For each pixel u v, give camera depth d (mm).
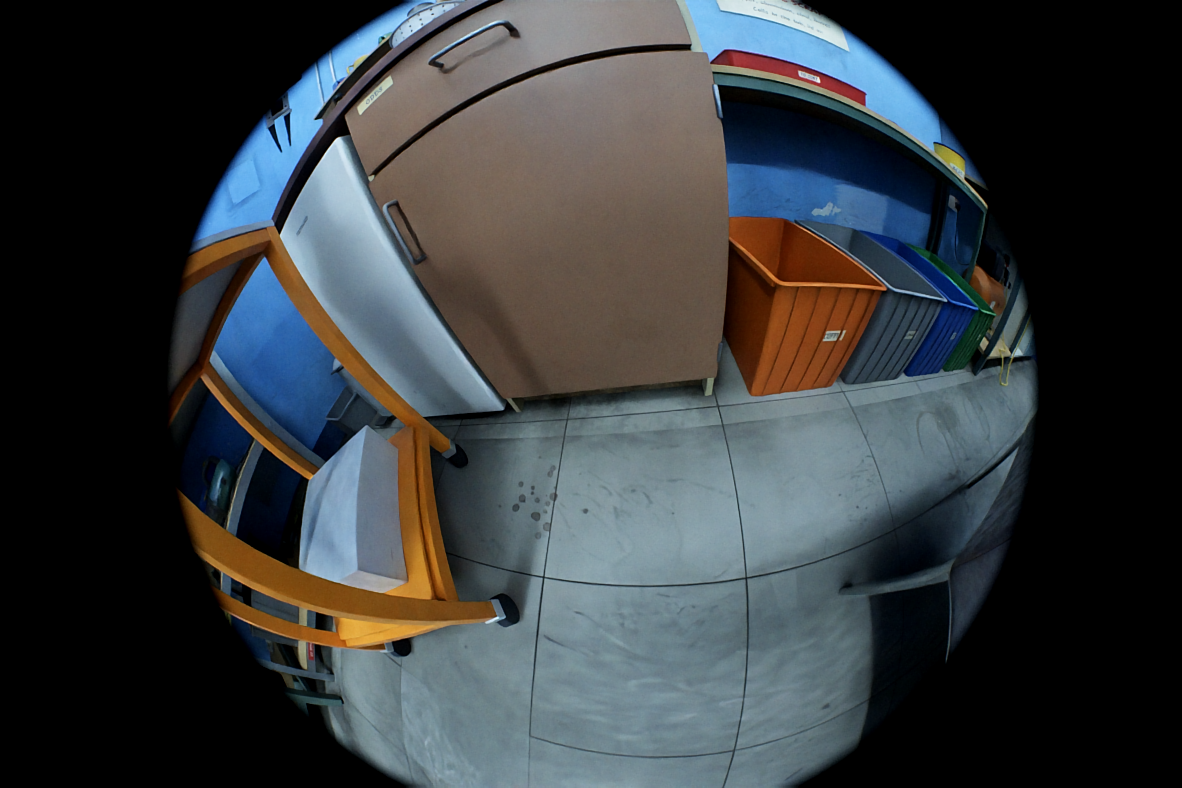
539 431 678
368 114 110
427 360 549
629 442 595
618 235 327
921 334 313
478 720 192
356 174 193
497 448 673
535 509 535
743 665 232
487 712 212
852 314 350
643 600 368
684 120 186
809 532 352
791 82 139
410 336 487
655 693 236
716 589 347
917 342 336
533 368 561
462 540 509
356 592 128
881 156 250
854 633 171
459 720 181
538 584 421
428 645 322
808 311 370
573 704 237
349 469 306
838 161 375
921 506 241
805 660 187
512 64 121
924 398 378
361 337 486
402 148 193
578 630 348
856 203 464
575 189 276
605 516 493
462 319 458
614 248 344
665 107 175
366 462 327
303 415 711
